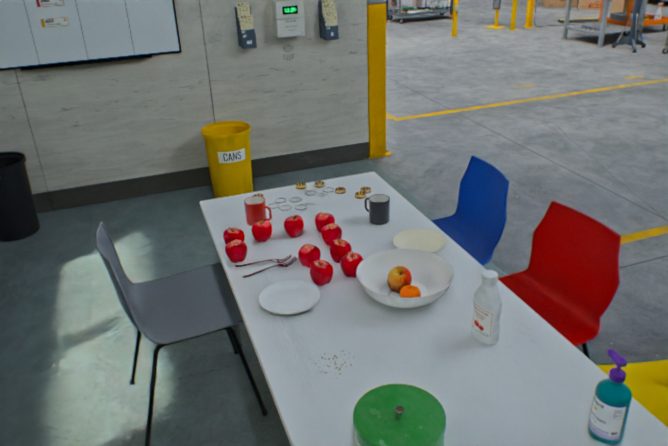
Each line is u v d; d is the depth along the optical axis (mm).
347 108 4766
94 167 4295
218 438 2359
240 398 2552
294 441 1376
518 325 1730
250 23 4159
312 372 1583
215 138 4115
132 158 4359
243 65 4358
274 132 4643
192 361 2779
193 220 4098
